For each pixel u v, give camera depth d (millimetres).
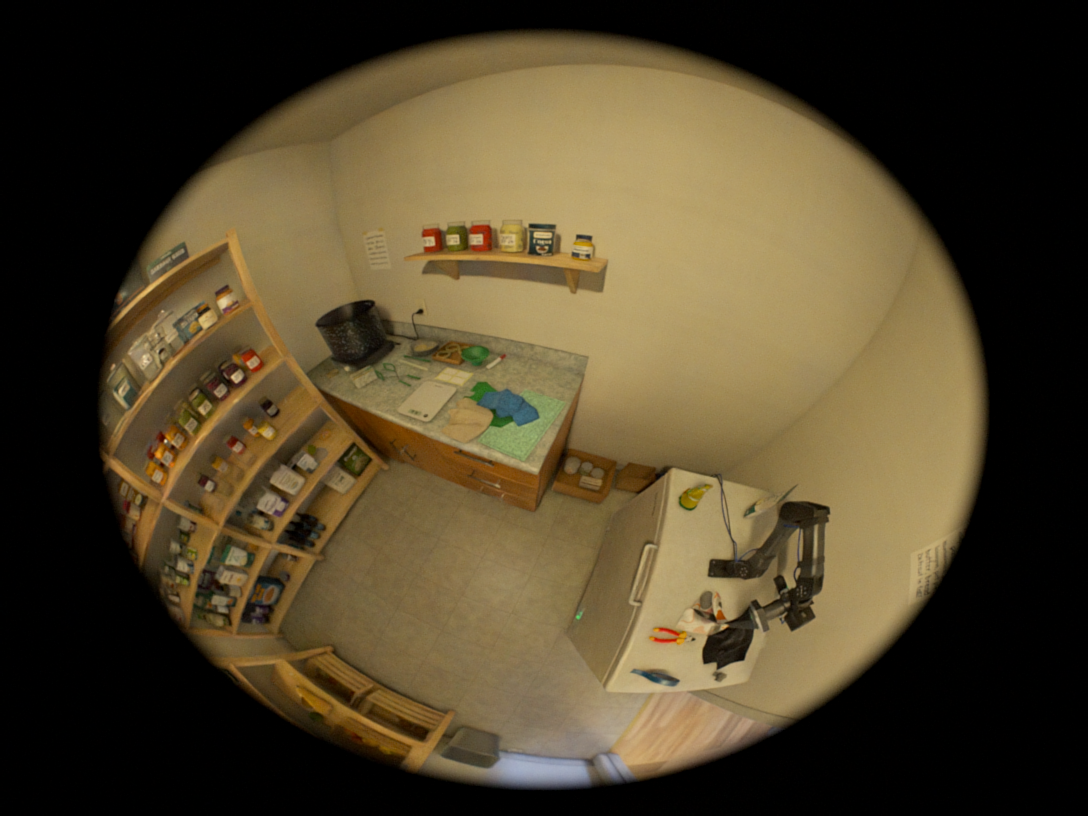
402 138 382
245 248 396
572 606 1071
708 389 983
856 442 467
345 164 459
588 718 426
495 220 698
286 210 455
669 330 850
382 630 801
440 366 1136
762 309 623
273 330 604
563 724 391
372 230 808
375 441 1498
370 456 1441
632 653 393
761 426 1004
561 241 712
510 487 1145
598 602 845
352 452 1356
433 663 702
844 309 429
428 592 1059
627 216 570
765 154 189
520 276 874
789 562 547
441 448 1044
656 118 233
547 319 1003
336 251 891
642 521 925
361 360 1051
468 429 859
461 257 679
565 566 1259
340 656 545
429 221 742
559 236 698
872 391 417
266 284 616
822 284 428
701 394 1019
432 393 978
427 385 1011
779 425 947
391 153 446
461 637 873
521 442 851
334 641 623
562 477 1705
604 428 1455
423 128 349
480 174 542
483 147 441
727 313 699
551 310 961
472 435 844
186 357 333
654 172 413
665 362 968
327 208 652
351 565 1077
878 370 386
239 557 475
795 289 503
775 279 520
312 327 1002
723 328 749
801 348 641
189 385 379
